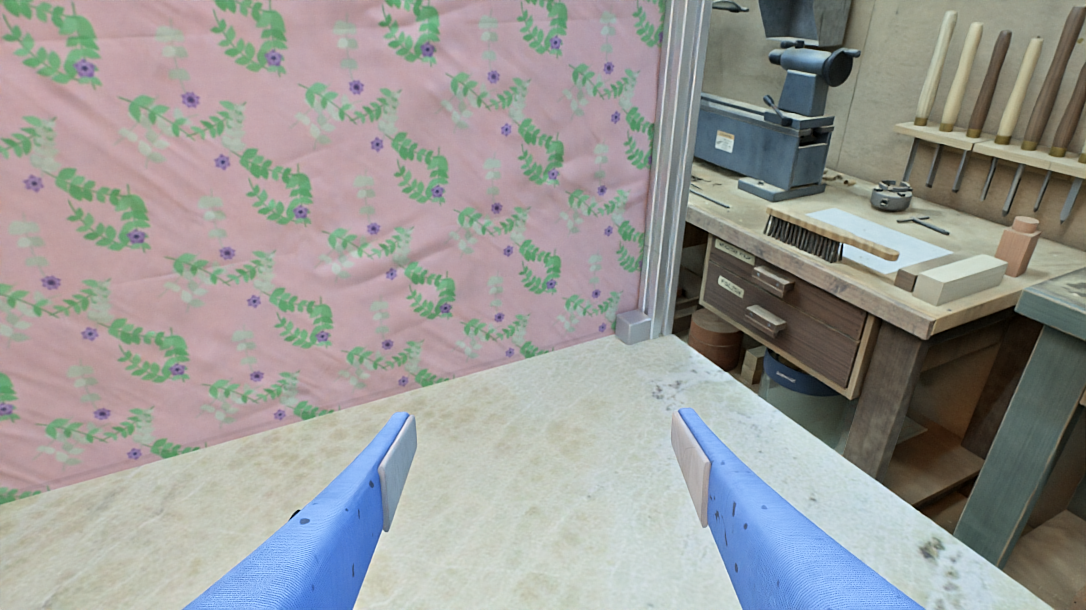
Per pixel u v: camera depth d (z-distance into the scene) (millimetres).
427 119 722
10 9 524
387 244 763
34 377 648
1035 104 1460
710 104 1971
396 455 119
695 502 116
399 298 801
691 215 1743
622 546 644
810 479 728
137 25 567
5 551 632
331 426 802
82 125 579
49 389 659
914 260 1444
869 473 1469
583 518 675
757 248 1557
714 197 1807
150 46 577
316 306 755
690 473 120
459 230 800
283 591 74
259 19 607
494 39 719
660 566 623
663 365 927
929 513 1792
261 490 706
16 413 654
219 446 768
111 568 615
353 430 795
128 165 608
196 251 668
